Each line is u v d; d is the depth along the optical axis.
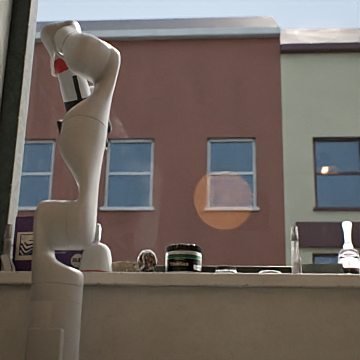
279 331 1.386
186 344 1.393
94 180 1.217
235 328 1.395
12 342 1.424
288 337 1.381
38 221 1.145
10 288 1.460
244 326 1.395
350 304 1.391
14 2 1.947
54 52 1.647
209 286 1.414
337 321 1.383
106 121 1.314
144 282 1.412
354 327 1.377
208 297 1.420
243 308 1.407
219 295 1.419
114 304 1.431
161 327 1.408
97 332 1.416
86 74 1.395
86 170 1.210
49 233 1.145
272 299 1.408
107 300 1.435
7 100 1.850
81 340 1.413
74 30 1.553
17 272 1.442
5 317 1.441
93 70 1.386
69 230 1.140
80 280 1.143
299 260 1.430
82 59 1.366
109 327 1.417
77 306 1.126
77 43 1.378
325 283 1.381
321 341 1.373
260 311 1.402
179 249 1.481
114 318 1.422
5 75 1.874
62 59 1.592
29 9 1.936
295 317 1.392
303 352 1.369
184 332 1.401
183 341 1.396
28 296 1.452
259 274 1.399
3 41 1.872
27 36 1.910
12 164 1.789
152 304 1.425
